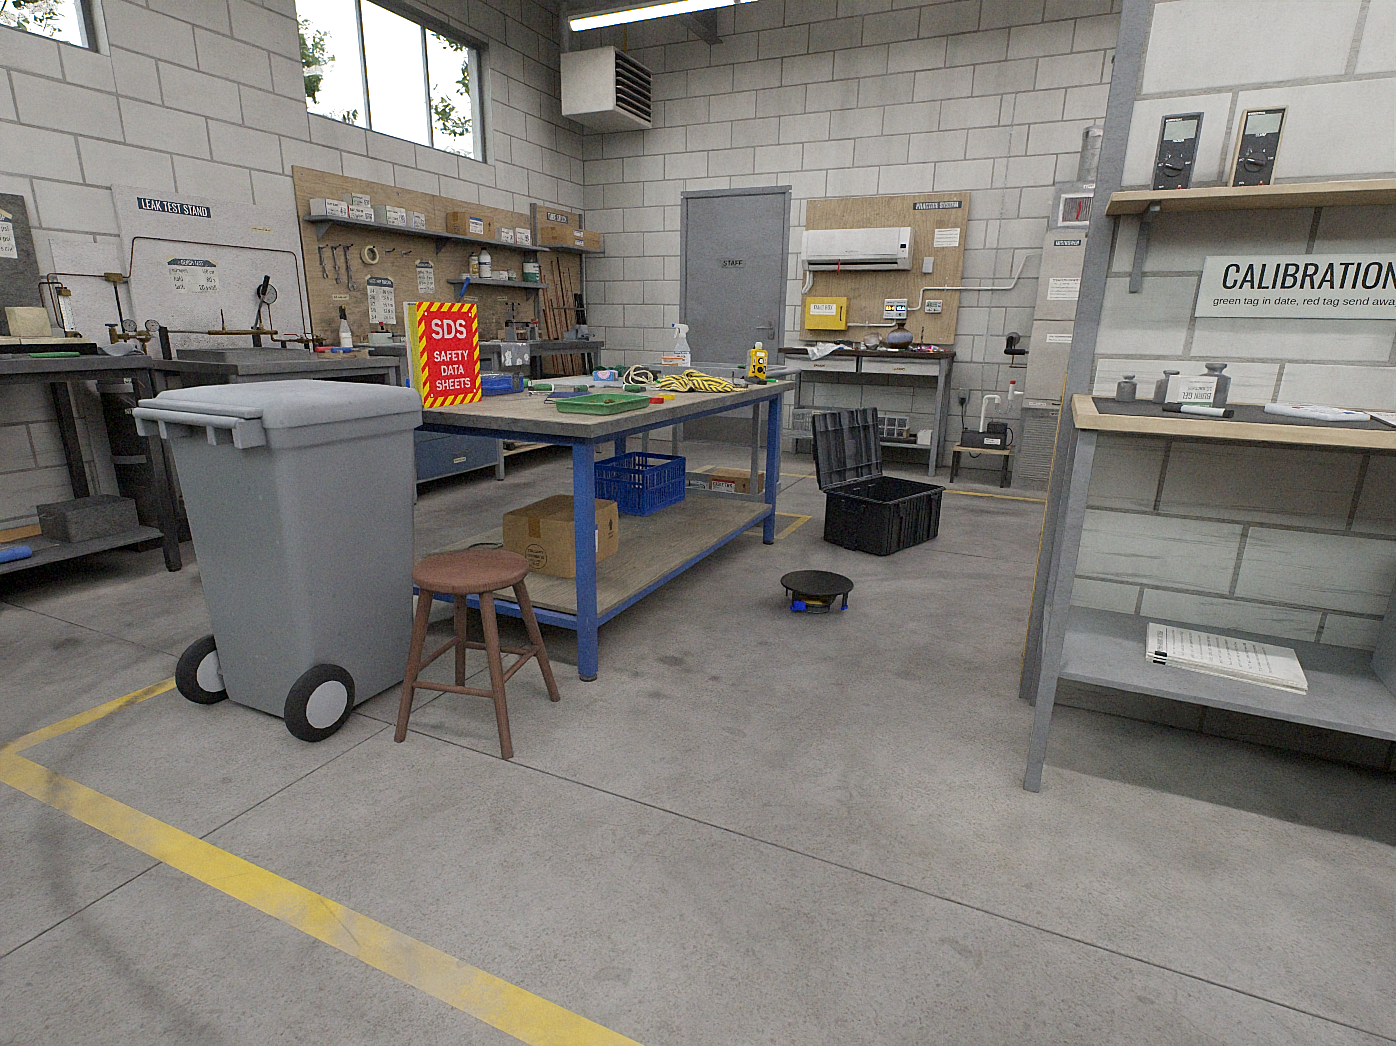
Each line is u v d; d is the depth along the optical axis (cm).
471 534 382.4
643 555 284.6
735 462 589.4
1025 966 130.2
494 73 545.4
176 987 123.3
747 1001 122.5
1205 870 154.0
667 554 286.3
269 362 347.8
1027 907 143.4
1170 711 207.8
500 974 126.8
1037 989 125.7
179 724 201.8
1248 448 185.8
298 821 164.1
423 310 221.2
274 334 374.6
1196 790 180.6
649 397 237.5
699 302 643.8
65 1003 120.1
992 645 260.5
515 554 203.9
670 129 616.9
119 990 122.6
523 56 571.0
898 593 309.2
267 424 171.8
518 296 598.4
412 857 153.8
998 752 195.3
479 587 182.3
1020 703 220.8
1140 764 191.0
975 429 572.4
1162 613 202.7
